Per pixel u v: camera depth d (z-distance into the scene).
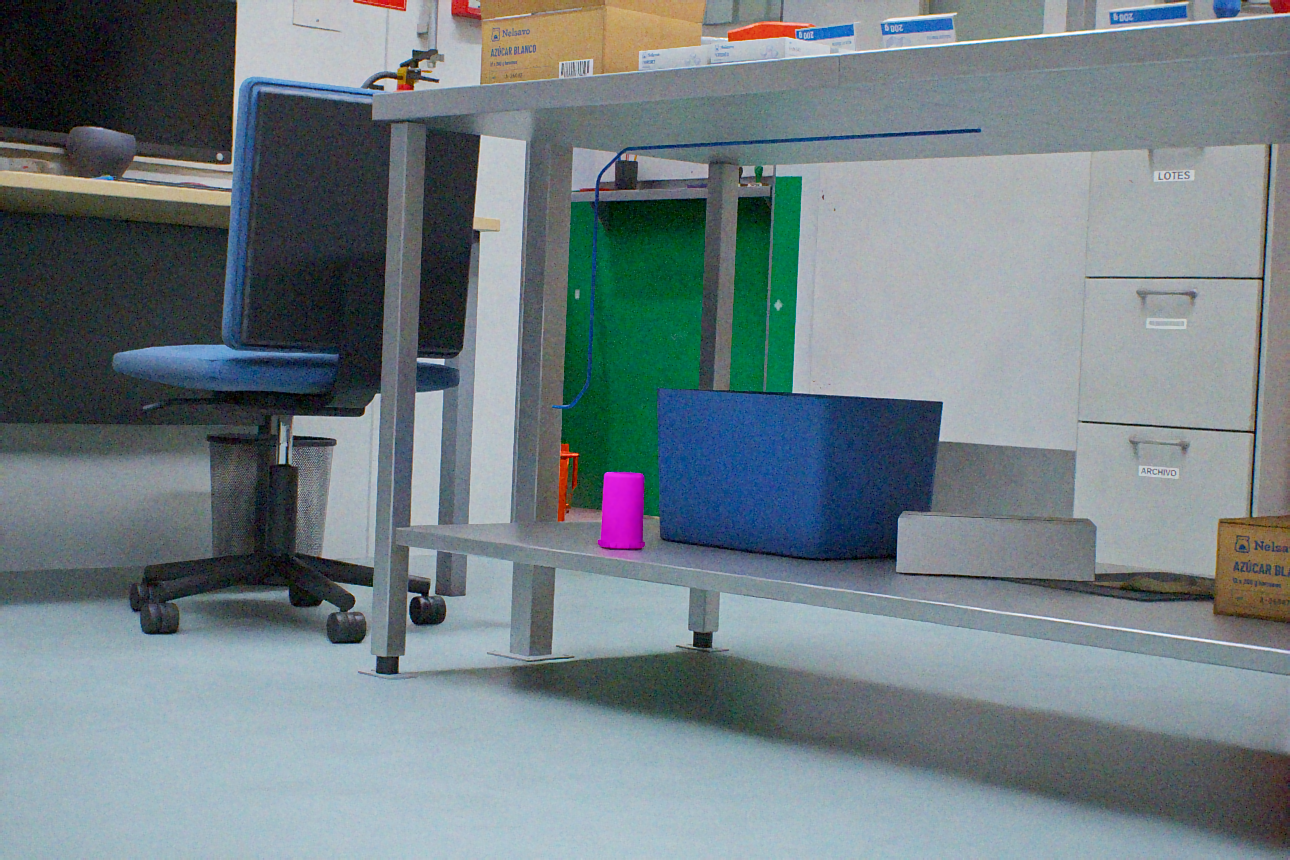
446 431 4.409
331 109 3.567
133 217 4.463
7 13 4.146
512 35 3.183
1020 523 2.874
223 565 3.783
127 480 4.699
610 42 3.052
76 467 4.615
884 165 5.957
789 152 3.493
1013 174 5.656
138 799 2.360
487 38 3.223
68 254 4.507
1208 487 4.794
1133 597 2.695
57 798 2.348
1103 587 2.803
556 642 3.780
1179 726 3.163
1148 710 3.302
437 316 3.724
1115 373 4.964
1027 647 3.994
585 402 7.091
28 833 2.180
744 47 2.793
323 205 3.582
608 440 7.013
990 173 5.707
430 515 5.264
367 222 3.629
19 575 4.453
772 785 2.589
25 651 3.408
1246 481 4.729
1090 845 2.337
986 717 3.167
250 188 3.535
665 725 2.978
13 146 4.463
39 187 3.700
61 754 2.593
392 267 3.284
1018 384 5.640
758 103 2.847
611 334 7.007
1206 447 4.798
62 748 2.630
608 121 3.146
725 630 4.049
